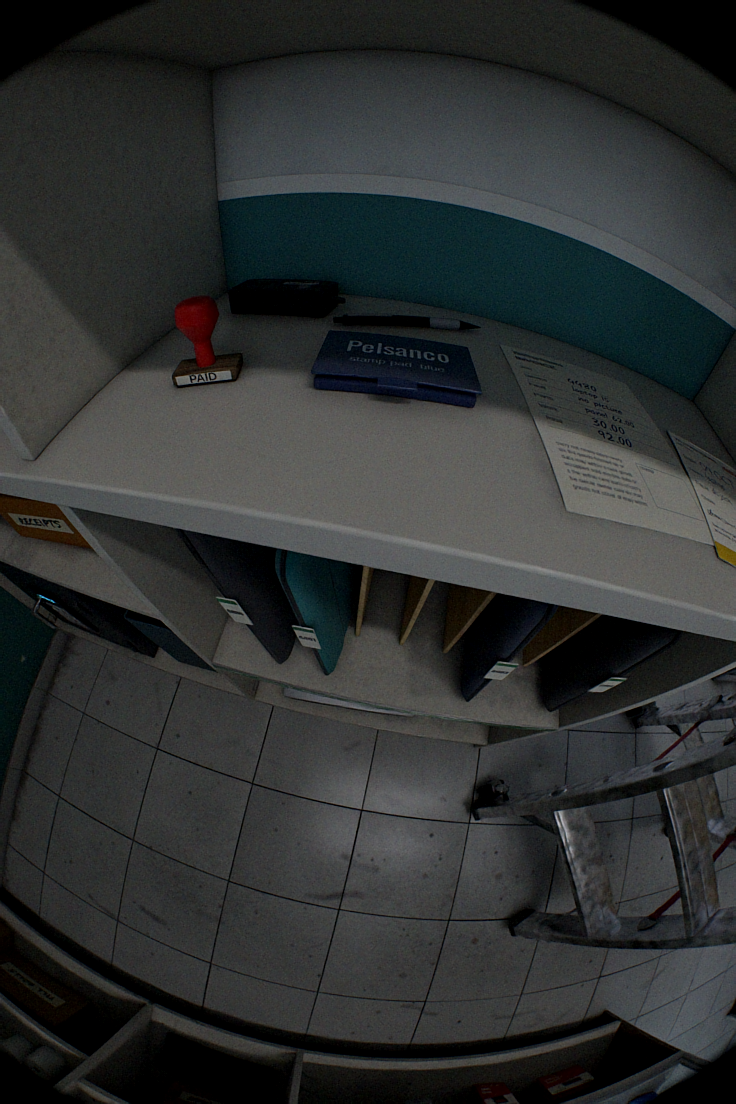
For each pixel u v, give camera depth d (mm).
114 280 180
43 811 667
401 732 833
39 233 96
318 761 877
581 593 158
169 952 517
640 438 223
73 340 171
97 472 169
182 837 724
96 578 460
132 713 889
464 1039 387
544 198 192
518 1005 448
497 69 82
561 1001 429
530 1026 385
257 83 114
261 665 565
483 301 308
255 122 157
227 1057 267
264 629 448
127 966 450
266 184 223
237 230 270
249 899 654
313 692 557
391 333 271
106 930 507
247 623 405
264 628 447
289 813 797
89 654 964
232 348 247
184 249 235
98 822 697
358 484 170
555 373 261
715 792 547
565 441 204
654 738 905
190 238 234
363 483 171
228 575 338
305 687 552
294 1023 429
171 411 199
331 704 841
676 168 99
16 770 690
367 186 221
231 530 174
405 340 231
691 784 385
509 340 291
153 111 91
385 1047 383
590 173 151
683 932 243
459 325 282
